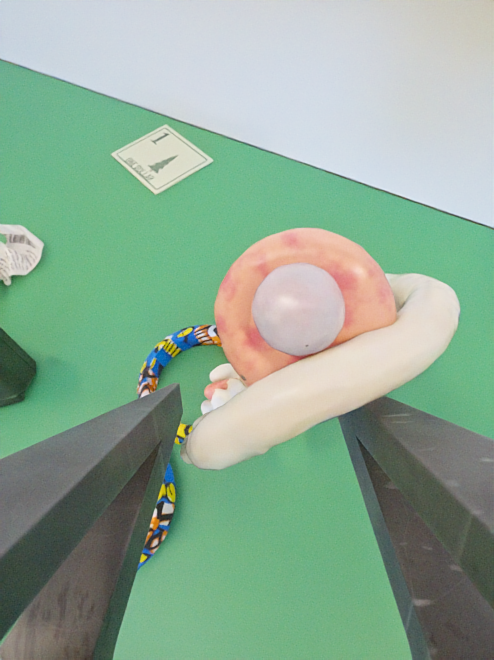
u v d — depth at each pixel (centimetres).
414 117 32.1
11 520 5.6
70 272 35.5
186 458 10.6
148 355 29.2
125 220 38.3
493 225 35.2
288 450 27.0
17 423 29.0
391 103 32.2
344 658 21.5
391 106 32.4
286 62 34.2
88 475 6.9
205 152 42.5
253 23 33.3
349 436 10.9
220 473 26.5
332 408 7.9
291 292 7.7
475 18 25.7
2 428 28.8
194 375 30.0
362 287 8.5
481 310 31.4
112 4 39.0
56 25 44.7
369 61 30.8
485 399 28.0
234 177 40.4
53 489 6.4
